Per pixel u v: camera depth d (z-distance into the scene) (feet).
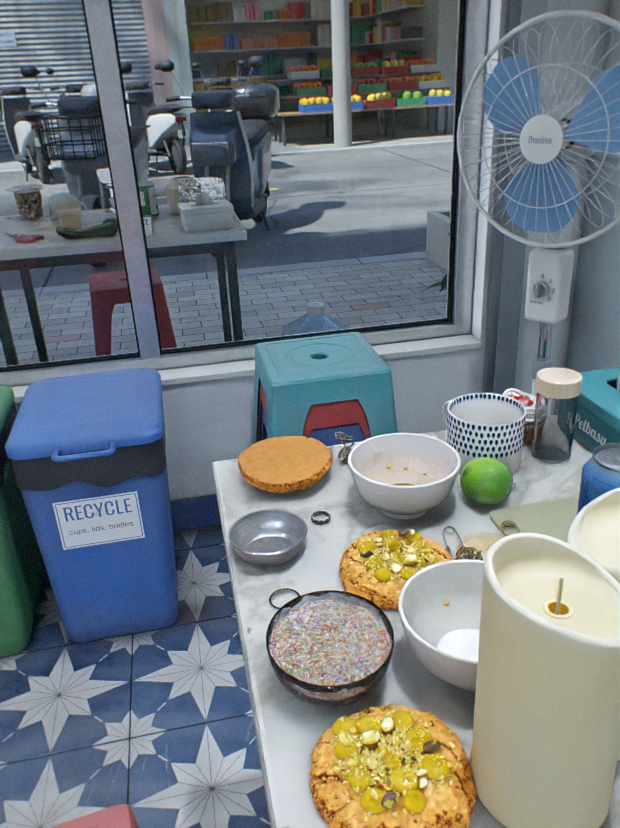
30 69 15.316
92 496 5.022
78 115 15.171
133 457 4.938
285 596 2.247
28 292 8.765
